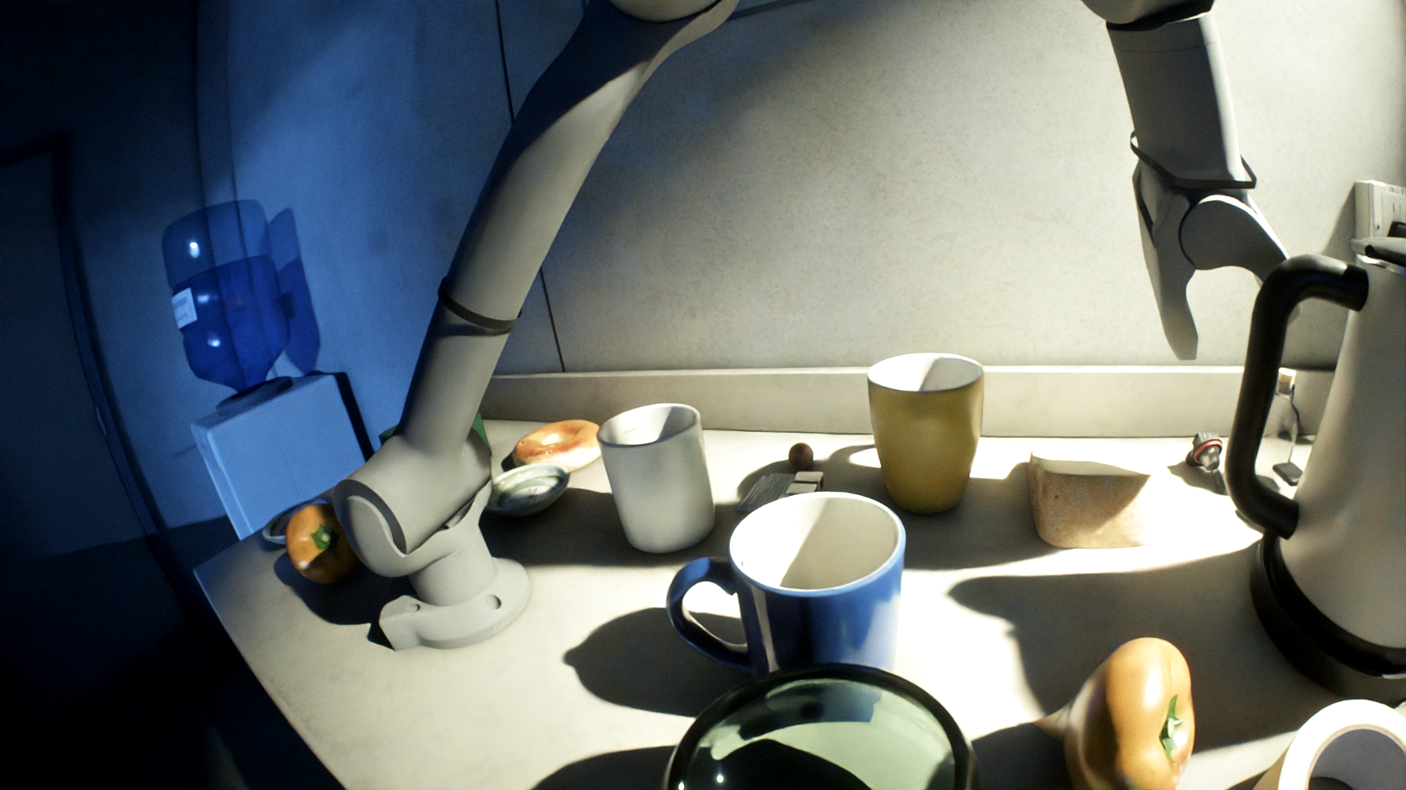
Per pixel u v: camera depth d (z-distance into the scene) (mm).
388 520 276
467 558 331
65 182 743
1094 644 219
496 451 662
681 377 608
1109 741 122
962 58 373
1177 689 132
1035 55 341
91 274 930
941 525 364
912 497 375
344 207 837
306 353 1124
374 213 796
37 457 727
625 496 384
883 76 411
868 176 454
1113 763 117
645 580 368
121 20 749
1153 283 250
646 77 224
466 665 297
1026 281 422
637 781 209
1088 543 291
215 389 1436
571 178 231
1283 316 156
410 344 864
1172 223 198
